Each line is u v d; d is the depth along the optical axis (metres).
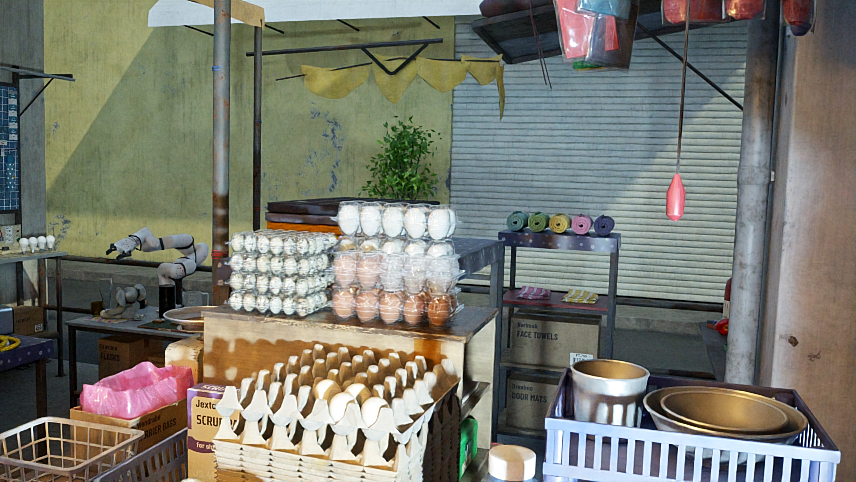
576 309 3.758
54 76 4.783
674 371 4.082
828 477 0.615
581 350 3.806
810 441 0.703
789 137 1.927
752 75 2.102
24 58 5.152
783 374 1.970
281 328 1.395
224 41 2.104
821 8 1.871
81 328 4.267
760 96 2.093
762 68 2.086
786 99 1.999
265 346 1.409
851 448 1.934
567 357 3.829
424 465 1.093
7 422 4.148
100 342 4.379
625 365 0.810
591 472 0.669
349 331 1.350
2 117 4.948
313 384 1.132
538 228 3.838
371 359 1.306
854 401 1.923
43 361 3.021
